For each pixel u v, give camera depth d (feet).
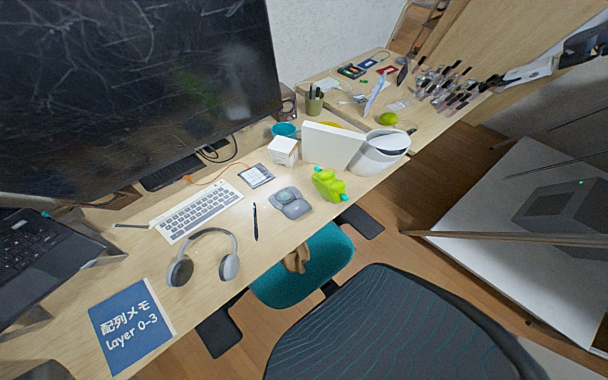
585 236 1.307
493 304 3.225
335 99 2.245
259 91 1.253
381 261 3.515
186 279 1.279
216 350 1.373
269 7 1.458
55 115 0.710
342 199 1.259
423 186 4.300
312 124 1.243
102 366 1.133
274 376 1.122
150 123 0.967
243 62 1.008
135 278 1.359
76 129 0.788
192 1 0.684
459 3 3.641
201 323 1.447
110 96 0.767
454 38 4.020
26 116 0.663
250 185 1.709
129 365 1.117
